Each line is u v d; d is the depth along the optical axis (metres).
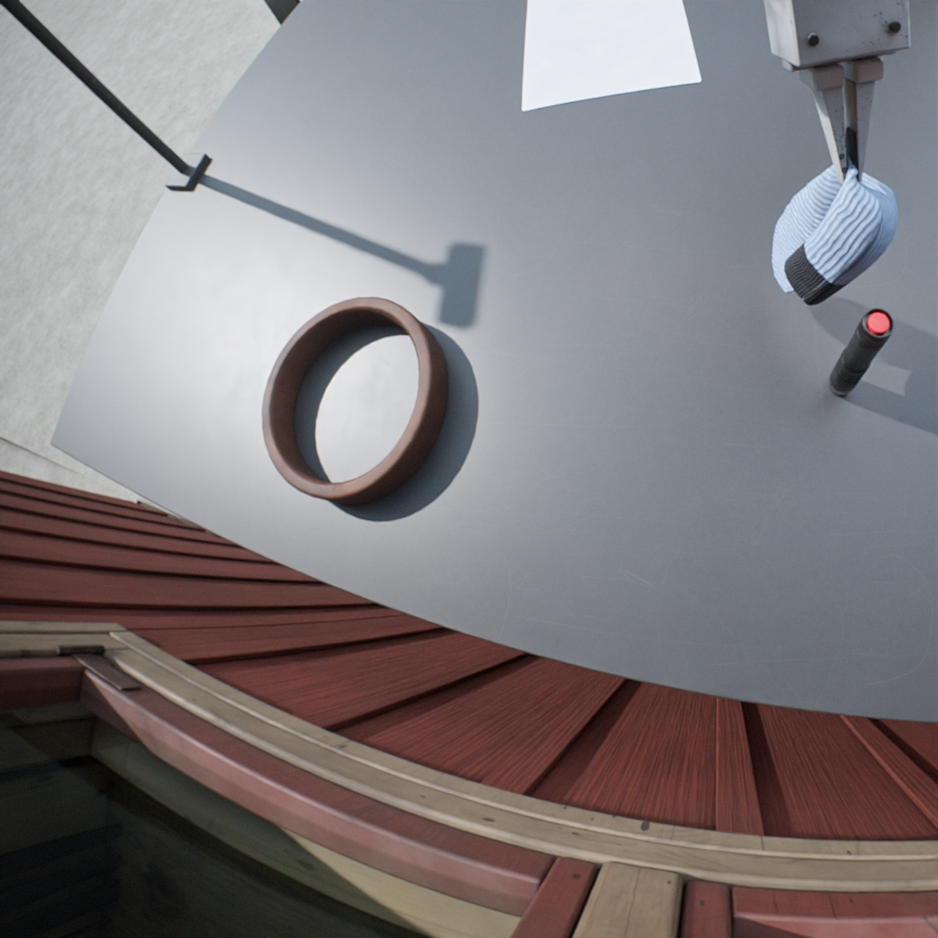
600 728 0.598
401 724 0.459
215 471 0.447
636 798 0.414
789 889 0.288
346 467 0.452
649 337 0.494
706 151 0.570
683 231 0.534
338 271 0.526
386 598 0.412
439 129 0.593
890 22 0.242
